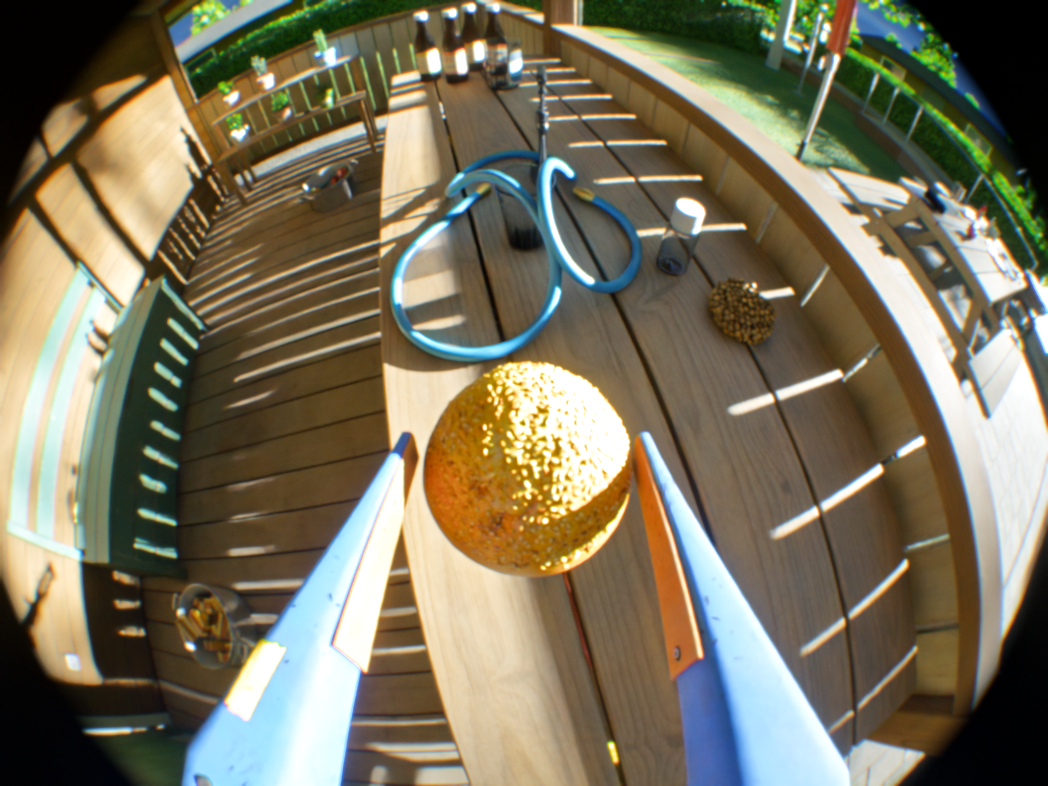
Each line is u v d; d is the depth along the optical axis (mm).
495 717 234
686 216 344
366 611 79
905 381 258
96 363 969
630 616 270
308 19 3155
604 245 444
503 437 110
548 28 831
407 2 3468
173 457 1150
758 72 3714
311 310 1549
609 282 390
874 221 1323
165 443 1114
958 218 869
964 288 1637
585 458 110
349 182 1842
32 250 413
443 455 117
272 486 1196
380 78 1978
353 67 1669
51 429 608
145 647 795
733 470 317
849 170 2213
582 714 233
